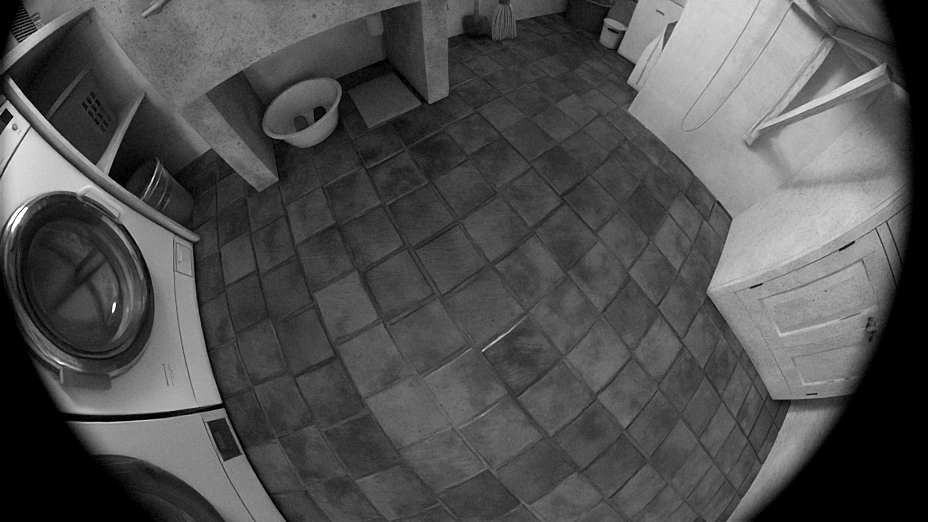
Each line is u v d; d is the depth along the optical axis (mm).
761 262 353
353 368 482
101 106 301
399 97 1024
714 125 652
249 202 747
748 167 557
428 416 419
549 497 254
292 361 470
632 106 986
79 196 169
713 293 496
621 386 421
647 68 991
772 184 467
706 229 658
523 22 1530
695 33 572
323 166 840
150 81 287
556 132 927
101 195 229
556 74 1159
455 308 584
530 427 392
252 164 679
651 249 643
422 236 698
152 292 316
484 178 811
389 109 981
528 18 1581
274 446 307
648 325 510
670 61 720
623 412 374
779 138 407
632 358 462
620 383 427
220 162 856
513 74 1146
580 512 202
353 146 898
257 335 496
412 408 430
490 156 861
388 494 274
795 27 226
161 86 310
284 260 639
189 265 547
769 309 295
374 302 592
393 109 979
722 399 295
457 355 517
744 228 540
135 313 236
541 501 249
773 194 457
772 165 455
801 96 287
